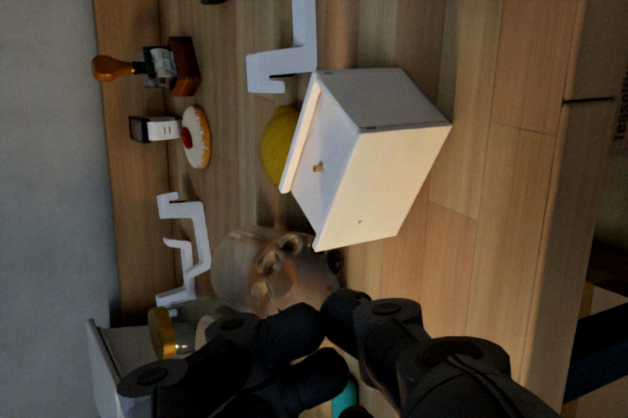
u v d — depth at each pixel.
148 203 0.845
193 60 0.678
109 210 0.841
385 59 0.380
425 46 0.346
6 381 0.837
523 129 0.294
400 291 0.403
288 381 0.170
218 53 0.622
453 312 0.359
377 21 0.382
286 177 0.386
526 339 0.312
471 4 0.311
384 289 0.419
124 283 0.862
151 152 0.826
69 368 0.879
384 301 0.160
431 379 0.103
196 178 0.745
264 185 0.570
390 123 0.319
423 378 0.110
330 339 0.171
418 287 0.385
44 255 0.813
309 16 0.442
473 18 0.311
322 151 0.357
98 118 0.798
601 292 0.880
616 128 0.845
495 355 0.117
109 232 0.851
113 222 0.840
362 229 0.372
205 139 0.674
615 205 1.036
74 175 0.803
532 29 0.280
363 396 0.466
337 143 0.341
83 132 0.793
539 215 0.293
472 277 0.340
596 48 0.269
